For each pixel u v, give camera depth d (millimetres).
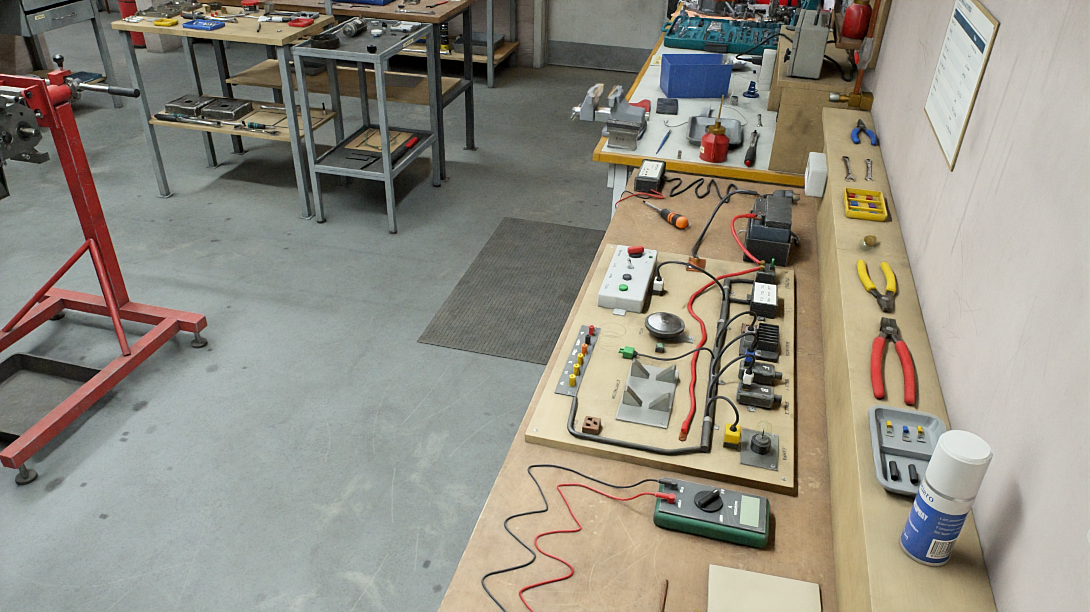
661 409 1394
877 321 1253
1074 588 660
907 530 856
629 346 1567
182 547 2273
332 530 2337
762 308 1653
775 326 1587
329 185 4414
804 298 1768
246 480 2501
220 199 4232
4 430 2570
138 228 3931
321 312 3325
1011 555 793
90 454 2585
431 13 4025
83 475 2505
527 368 3025
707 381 1474
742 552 1162
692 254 1883
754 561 1149
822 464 1322
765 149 2534
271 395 2858
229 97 4590
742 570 1125
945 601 811
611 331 1610
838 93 2162
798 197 2227
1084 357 709
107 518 2358
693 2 4320
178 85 5870
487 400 2859
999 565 818
